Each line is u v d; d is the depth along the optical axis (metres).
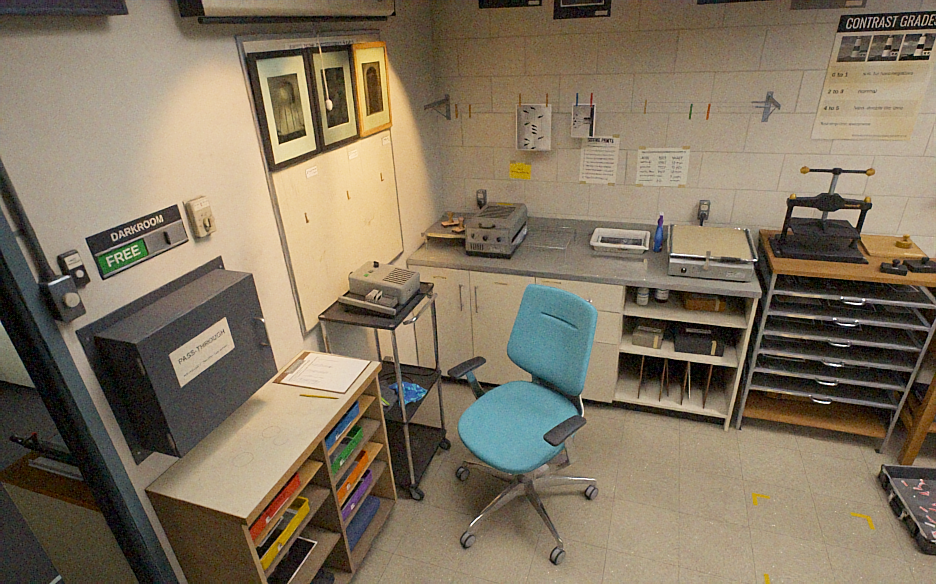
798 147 2.799
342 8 2.091
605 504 2.611
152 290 1.565
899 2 2.413
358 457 2.304
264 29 1.867
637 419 3.153
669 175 3.067
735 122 2.840
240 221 1.864
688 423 3.102
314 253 2.272
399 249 3.032
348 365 2.158
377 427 2.299
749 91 2.755
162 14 1.493
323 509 2.062
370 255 2.727
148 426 1.525
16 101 1.184
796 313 2.648
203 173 1.690
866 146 2.701
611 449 2.943
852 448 2.869
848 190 2.815
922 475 2.622
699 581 2.235
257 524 1.642
